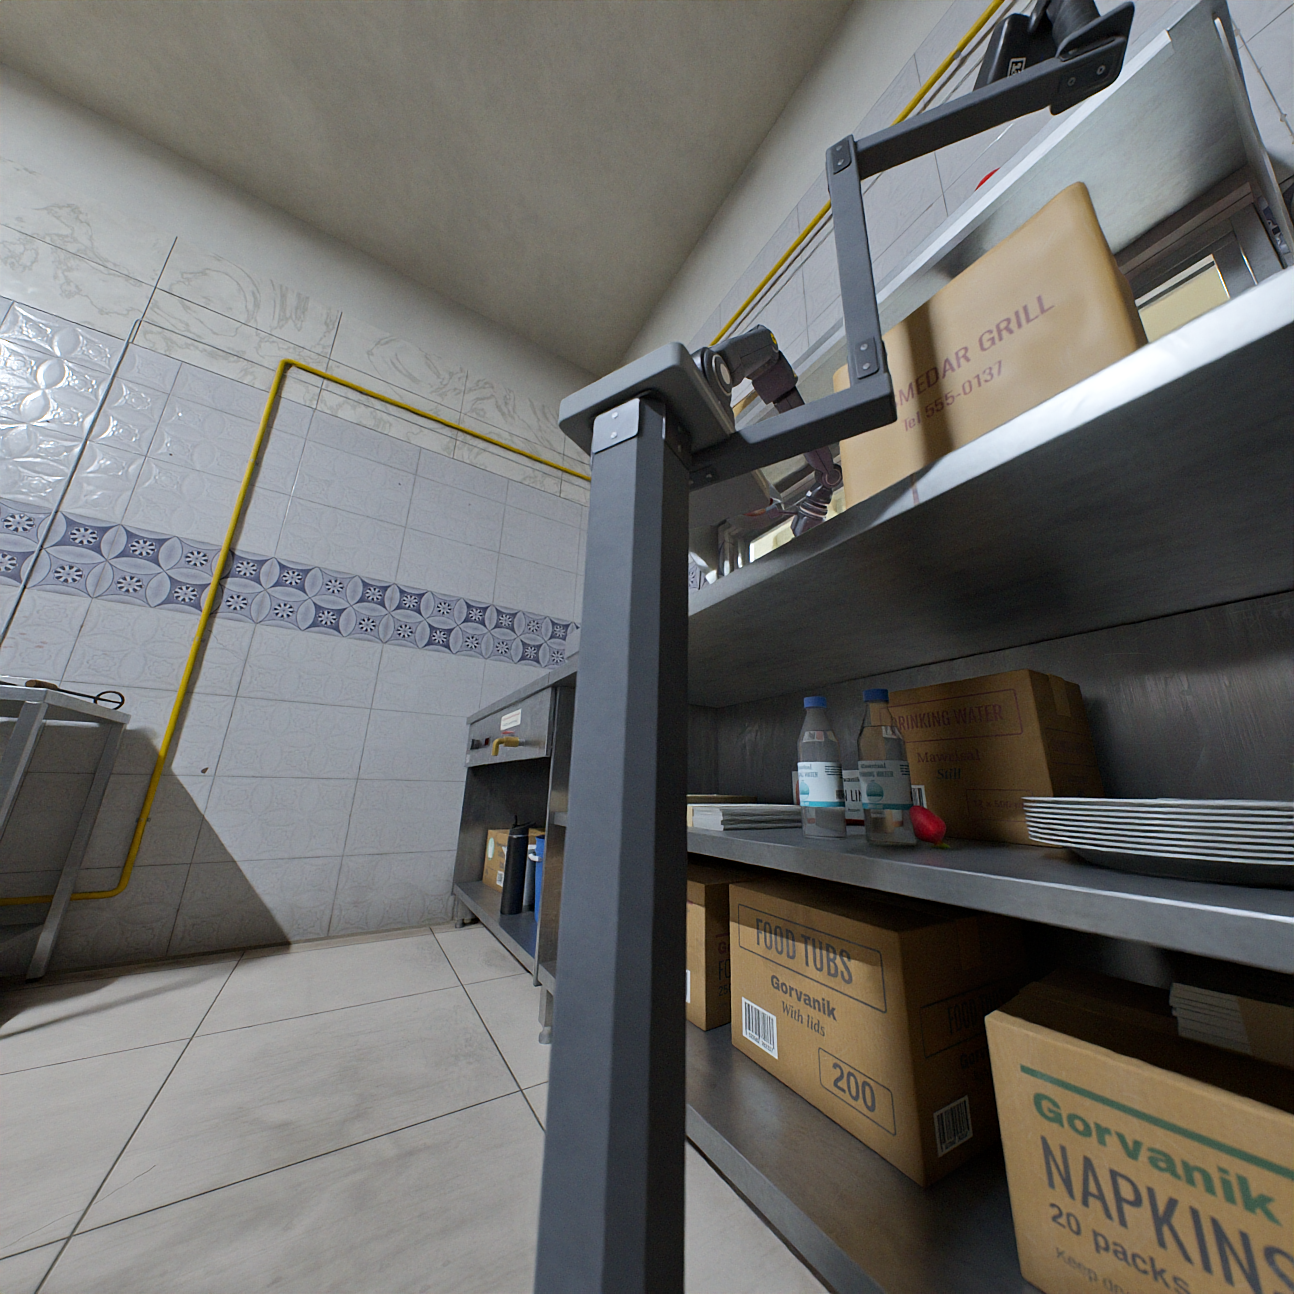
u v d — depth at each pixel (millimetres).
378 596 2169
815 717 1272
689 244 2424
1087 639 813
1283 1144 327
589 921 344
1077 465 406
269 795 1810
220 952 1644
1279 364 308
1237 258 783
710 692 1389
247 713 1827
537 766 2359
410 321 2548
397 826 2015
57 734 1554
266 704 1865
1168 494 443
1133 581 623
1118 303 405
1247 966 494
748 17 1708
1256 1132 336
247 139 2058
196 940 1624
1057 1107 419
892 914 661
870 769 618
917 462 532
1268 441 375
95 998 1292
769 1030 725
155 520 1803
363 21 1733
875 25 1552
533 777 2336
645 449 444
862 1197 499
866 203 1452
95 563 1689
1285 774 618
